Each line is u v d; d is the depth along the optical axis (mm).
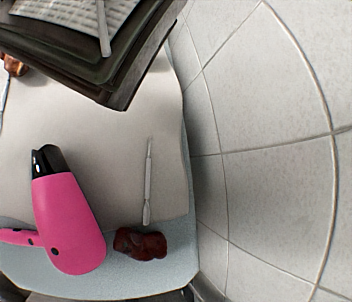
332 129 55
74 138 167
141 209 165
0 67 151
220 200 195
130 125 191
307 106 76
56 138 160
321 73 58
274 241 90
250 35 121
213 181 216
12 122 145
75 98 180
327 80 54
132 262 141
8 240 78
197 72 248
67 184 114
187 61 281
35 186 96
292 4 60
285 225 84
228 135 181
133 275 134
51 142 157
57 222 87
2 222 100
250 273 103
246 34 126
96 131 177
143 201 169
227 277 142
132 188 170
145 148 188
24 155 141
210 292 172
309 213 63
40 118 160
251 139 141
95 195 156
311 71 67
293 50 78
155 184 179
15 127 145
